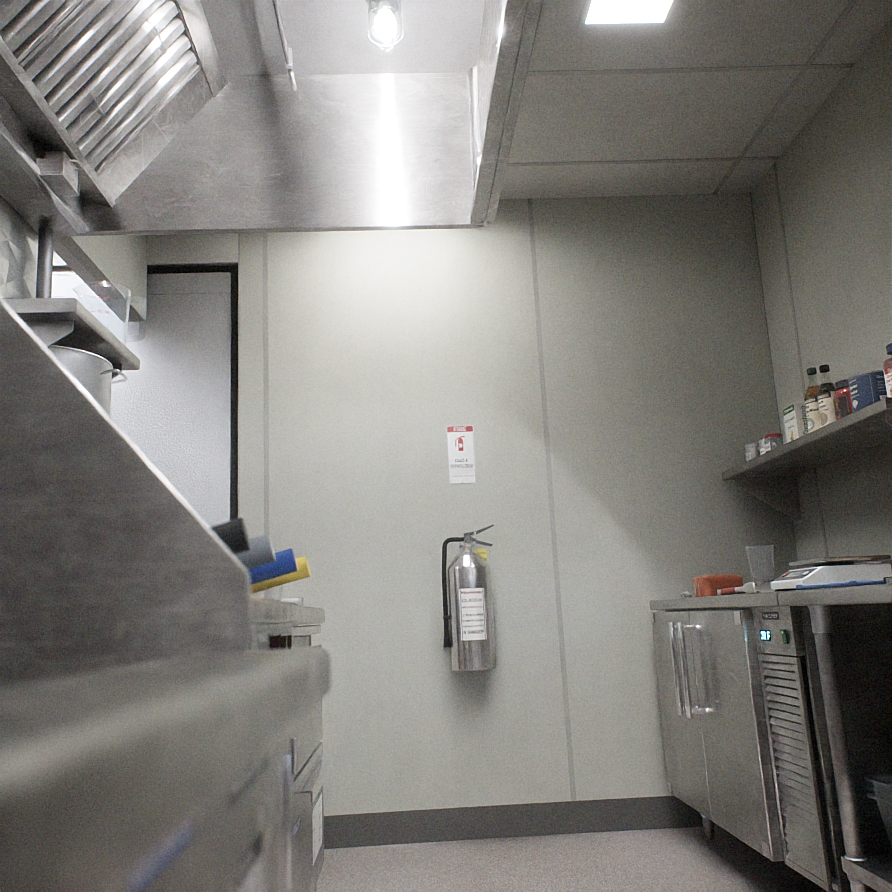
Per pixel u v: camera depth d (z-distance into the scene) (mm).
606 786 3404
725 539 3628
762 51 2968
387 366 3718
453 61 2698
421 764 3389
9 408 761
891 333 2884
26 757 165
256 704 382
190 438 3655
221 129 2677
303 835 1747
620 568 3583
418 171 2678
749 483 3577
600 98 3182
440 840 3336
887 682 2232
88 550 739
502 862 3018
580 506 3629
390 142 2694
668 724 3252
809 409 3086
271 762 688
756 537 3636
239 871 550
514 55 1866
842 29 2882
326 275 3792
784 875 2758
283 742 1396
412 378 3712
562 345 3774
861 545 3118
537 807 3376
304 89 2718
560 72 3016
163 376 3705
